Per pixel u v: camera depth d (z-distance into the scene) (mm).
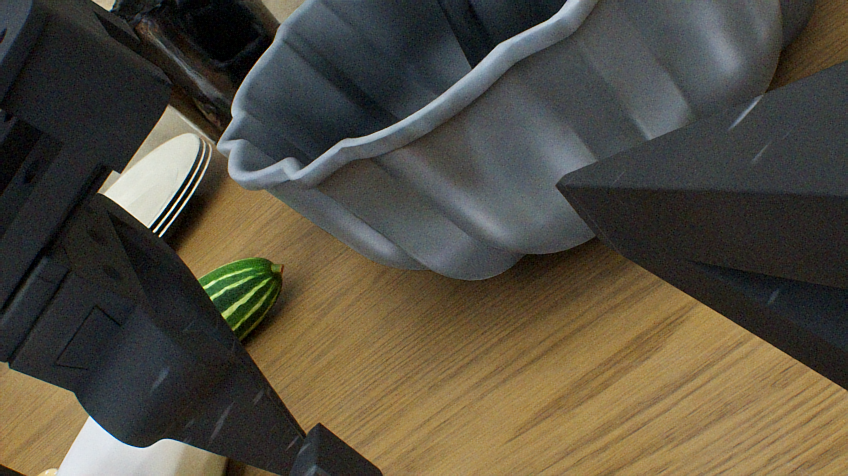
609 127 285
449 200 304
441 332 375
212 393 165
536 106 280
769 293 78
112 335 149
